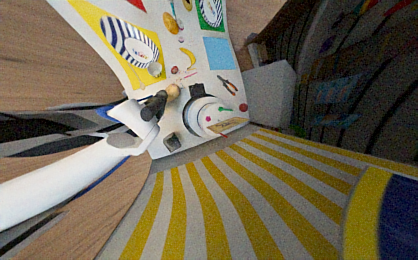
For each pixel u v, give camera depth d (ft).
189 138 1.985
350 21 3.529
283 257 0.539
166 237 0.669
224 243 0.577
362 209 0.621
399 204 0.663
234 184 0.973
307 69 3.543
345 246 0.523
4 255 0.564
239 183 0.967
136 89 1.376
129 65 1.273
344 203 0.698
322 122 3.780
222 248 0.569
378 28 3.354
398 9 3.022
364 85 3.511
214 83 2.042
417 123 3.385
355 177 0.837
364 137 3.823
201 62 1.846
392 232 0.578
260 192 0.763
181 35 1.542
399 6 3.023
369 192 0.689
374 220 0.597
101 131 1.470
